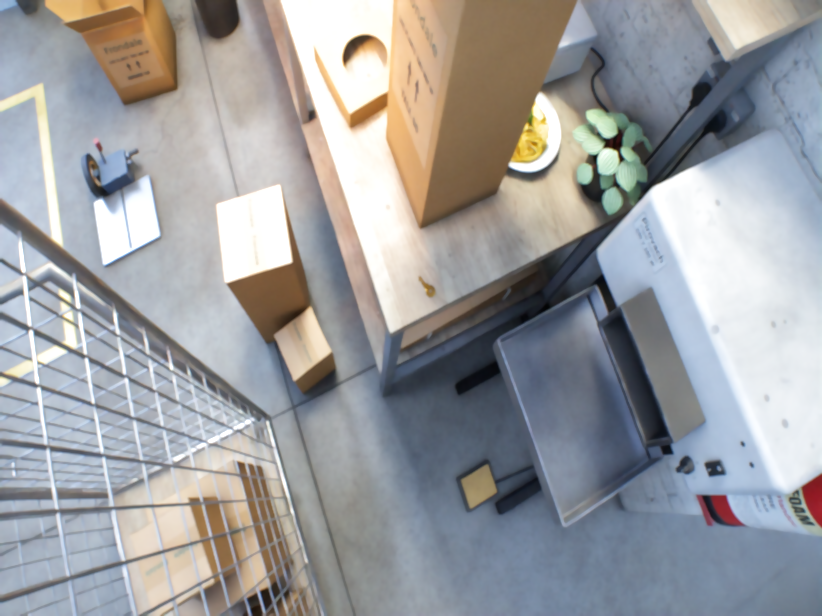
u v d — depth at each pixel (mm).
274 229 1409
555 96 1194
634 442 1144
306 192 2102
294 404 1894
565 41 1090
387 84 1123
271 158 2136
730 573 1786
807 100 781
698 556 1799
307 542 1779
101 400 1868
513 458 1873
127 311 671
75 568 1716
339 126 1150
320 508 1809
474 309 1711
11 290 511
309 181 2114
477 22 602
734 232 733
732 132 933
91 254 2009
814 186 809
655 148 1161
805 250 730
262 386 1906
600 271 1571
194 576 980
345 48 1205
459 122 791
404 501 1825
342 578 1754
